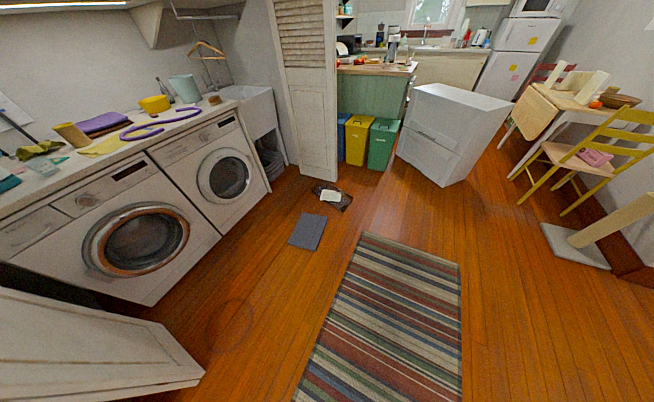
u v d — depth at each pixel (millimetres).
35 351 420
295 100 1408
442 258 1253
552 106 1366
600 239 1236
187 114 1019
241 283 1198
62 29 823
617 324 928
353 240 1396
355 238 1408
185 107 1063
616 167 1282
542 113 1457
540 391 779
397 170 2004
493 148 2247
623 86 1381
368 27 3255
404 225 1473
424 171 1906
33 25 750
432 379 830
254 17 1243
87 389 449
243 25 1314
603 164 1188
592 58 1749
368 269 1224
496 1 2238
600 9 1794
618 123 1235
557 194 1638
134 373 574
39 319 509
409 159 2051
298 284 1179
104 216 789
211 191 1199
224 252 1370
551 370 825
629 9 1476
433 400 782
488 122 1313
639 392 744
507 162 2025
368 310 1050
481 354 886
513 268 1182
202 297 1143
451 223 1465
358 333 974
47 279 995
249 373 878
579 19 2069
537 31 2103
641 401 725
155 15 938
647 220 1031
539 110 1506
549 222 1424
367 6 3068
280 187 1887
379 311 1044
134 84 1120
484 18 2587
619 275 1085
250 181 1493
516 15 2123
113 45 990
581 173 1543
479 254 1264
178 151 982
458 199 1651
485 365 856
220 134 1176
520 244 1302
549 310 1000
